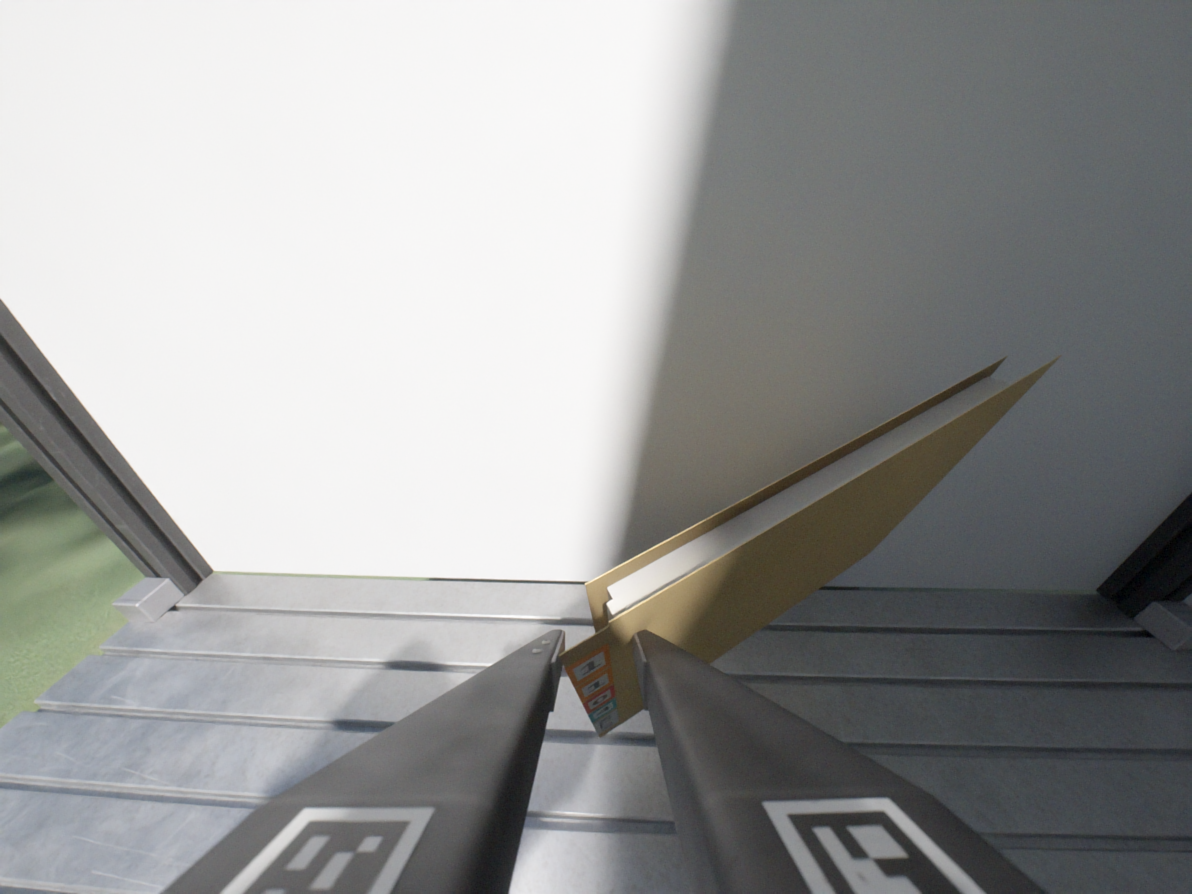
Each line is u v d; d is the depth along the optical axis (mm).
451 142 268
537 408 374
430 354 350
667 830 304
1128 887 262
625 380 355
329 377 366
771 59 239
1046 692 375
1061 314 309
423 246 303
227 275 321
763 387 353
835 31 231
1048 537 433
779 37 233
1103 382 337
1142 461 377
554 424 383
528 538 468
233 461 425
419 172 278
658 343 336
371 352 351
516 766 63
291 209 293
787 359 339
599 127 260
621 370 351
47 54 250
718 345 335
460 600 482
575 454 401
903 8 224
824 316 318
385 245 304
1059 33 226
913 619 448
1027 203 271
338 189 285
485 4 231
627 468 407
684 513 436
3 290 335
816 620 450
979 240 285
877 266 297
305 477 433
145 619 456
